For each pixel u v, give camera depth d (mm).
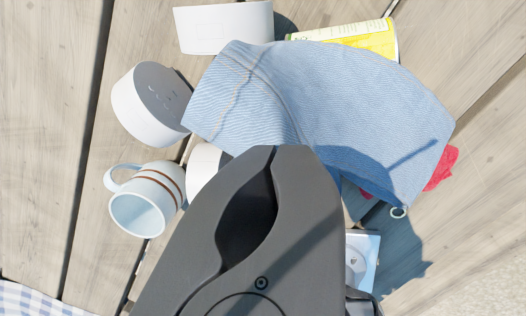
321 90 232
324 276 82
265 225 148
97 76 403
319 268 85
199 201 115
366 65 251
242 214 126
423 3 287
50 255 627
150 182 369
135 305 85
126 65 376
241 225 127
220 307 80
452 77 316
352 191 411
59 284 687
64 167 488
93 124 457
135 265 601
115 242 566
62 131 450
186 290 86
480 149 349
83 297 692
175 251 98
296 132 186
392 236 439
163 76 335
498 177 363
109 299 677
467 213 396
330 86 240
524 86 308
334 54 249
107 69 384
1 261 1249
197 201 116
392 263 466
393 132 272
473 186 375
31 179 517
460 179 373
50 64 395
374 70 252
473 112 339
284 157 139
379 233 430
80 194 540
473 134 342
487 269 817
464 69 310
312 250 90
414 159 289
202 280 88
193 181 330
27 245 622
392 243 446
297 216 101
